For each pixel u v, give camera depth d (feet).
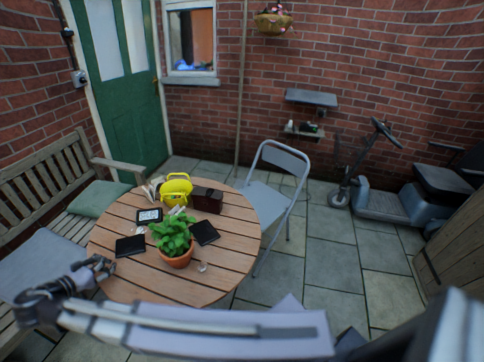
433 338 0.649
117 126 5.802
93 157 4.828
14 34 2.866
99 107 4.978
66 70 3.826
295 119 6.740
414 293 4.004
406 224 5.361
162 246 2.003
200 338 1.124
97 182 4.598
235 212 2.988
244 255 2.402
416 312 3.663
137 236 2.519
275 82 6.254
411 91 5.098
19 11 2.879
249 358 1.042
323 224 5.916
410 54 4.617
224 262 2.320
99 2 4.108
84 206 3.932
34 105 3.373
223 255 2.397
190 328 1.099
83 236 3.638
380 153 6.437
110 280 2.049
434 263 3.914
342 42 5.037
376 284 4.286
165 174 7.901
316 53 5.422
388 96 5.406
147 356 3.142
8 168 3.013
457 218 3.572
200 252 2.422
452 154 5.590
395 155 6.292
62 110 3.985
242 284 4.434
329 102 5.541
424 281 4.070
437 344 0.627
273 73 6.114
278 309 1.731
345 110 6.070
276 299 4.144
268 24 4.352
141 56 6.046
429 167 5.167
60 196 4.075
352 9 4.500
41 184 3.821
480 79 4.441
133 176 6.936
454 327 0.669
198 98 7.307
